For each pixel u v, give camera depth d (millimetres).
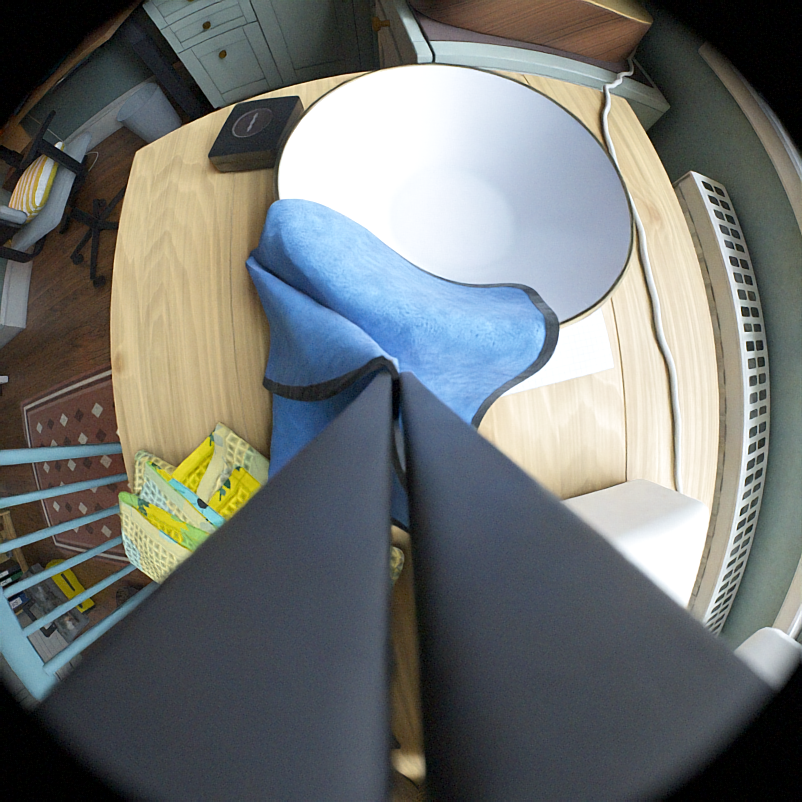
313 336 127
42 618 182
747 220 175
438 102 142
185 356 200
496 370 133
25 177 349
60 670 810
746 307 185
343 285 113
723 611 208
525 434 199
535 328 114
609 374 195
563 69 192
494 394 166
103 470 975
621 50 152
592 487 201
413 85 130
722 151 161
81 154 471
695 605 235
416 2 170
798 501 147
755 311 185
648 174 182
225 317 198
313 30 543
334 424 52
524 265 168
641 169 182
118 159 886
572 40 162
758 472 196
